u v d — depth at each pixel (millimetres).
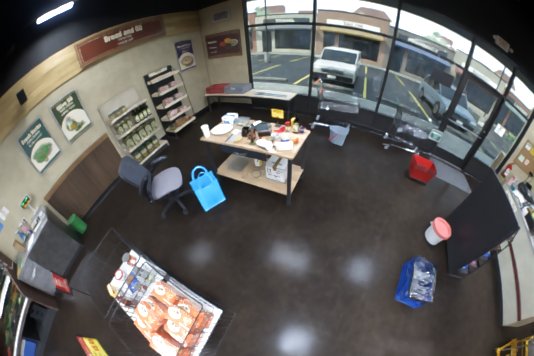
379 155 2974
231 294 1636
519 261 954
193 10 2193
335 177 2597
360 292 1610
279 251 1919
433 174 2247
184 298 1175
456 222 1681
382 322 1396
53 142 1170
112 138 2294
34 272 834
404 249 1860
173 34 2250
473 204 1389
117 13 937
